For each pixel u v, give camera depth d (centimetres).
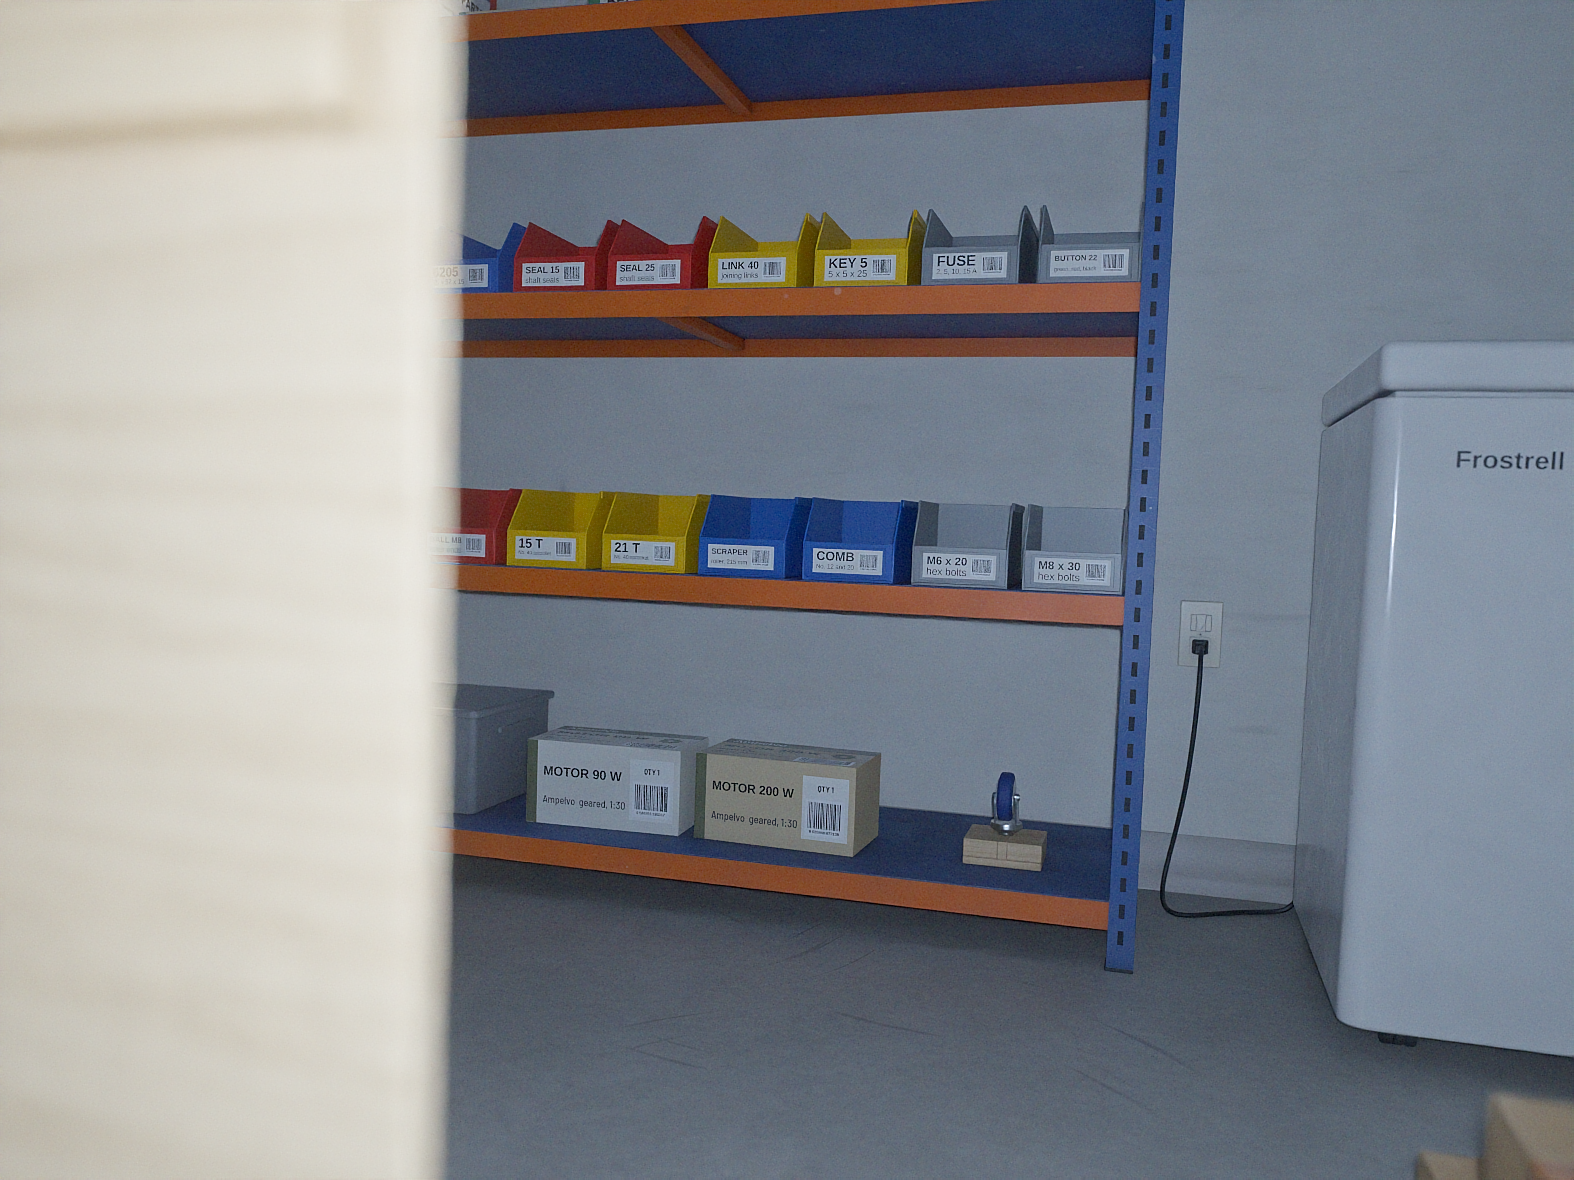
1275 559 212.5
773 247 212.4
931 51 204.0
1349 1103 138.7
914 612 182.9
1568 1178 63.4
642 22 189.6
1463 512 143.2
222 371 32.3
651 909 198.6
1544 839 142.7
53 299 33.7
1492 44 199.9
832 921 195.8
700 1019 155.6
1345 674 158.3
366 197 31.0
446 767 215.3
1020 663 225.0
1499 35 199.5
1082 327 207.6
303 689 32.2
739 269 189.8
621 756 206.9
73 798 34.3
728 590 190.5
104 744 34.0
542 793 210.6
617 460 244.2
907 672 230.7
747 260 189.4
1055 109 218.6
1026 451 222.9
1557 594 141.1
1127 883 176.4
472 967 170.6
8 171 33.9
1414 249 204.4
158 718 33.4
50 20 30.8
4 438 34.4
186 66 29.8
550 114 243.1
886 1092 137.4
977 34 196.3
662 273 193.1
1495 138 200.4
